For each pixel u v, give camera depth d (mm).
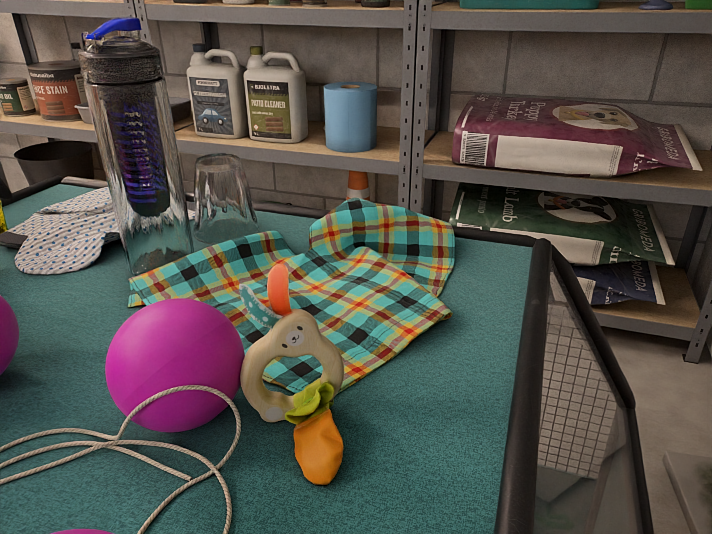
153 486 349
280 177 2338
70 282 574
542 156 1557
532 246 643
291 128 1859
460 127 1603
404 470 359
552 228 1659
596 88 1812
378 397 419
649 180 1544
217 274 560
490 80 1902
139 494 344
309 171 2281
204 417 363
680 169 1623
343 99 1717
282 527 323
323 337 380
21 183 2837
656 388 1598
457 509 333
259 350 367
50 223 668
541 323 493
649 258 1614
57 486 351
